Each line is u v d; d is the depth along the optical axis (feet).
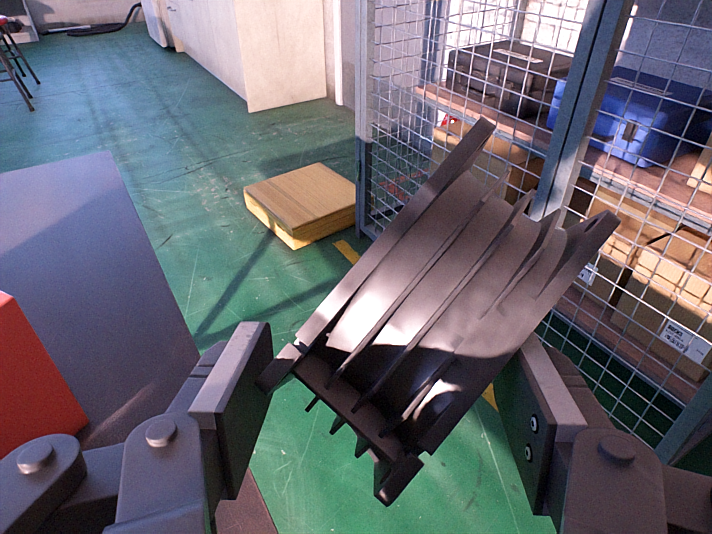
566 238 0.379
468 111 4.607
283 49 9.308
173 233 6.161
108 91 10.904
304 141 8.452
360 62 4.667
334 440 3.761
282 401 4.062
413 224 0.341
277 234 6.045
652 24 4.341
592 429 0.254
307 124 9.093
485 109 4.591
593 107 2.730
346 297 0.332
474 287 0.332
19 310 0.872
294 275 5.428
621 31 2.496
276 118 9.372
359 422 0.342
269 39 9.065
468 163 0.374
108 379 1.201
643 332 3.947
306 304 5.035
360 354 0.345
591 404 0.297
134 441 0.256
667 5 4.189
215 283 5.337
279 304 5.041
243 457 0.323
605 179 3.581
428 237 0.341
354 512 3.316
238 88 10.443
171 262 5.663
